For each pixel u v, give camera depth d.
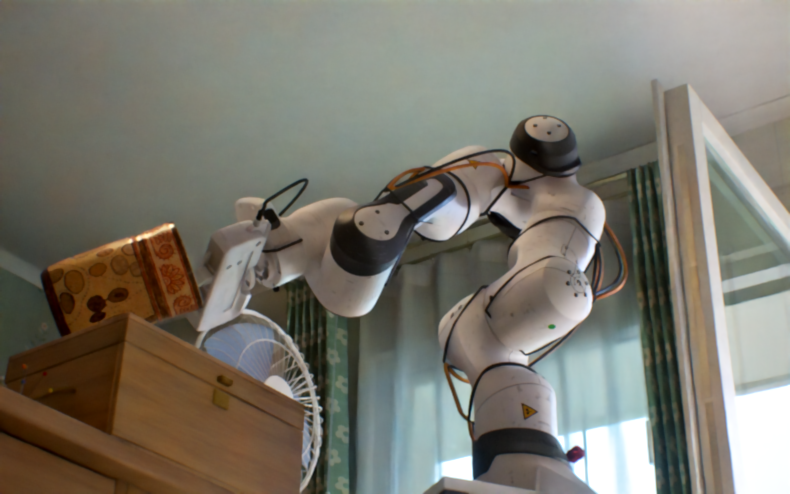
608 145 4.032
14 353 4.643
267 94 3.848
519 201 2.033
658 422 3.435
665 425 3.405
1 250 4.671
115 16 3.565
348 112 3.915
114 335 1.395
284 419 1.562
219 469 1.443
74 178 4.266
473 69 3.723
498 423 1.687
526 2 3.474
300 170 4.192
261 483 1.494
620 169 4.079
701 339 2.624
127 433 1.344
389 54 3.674
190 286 1.651
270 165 4.171
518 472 1.638
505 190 2.012
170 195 4.340
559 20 3.534
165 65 3.743
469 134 3.998
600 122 3.930
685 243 2.746
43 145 4.107
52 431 1.243
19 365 1.481
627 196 4.028
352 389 4.344
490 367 1.739
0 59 3.741
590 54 3.655
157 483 1.356
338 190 4.288
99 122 3.992
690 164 2.827
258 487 1.488
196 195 4.336
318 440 2.030
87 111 3.945
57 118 3.980
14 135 4.064
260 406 1.532
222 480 1.442
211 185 4.281
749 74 3.719
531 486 1.618
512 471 1.642
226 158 4.143
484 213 2.001
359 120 3.949
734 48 3.621
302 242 1.817
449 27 3.568
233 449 1.471
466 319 1.811
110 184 4.292
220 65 3.736
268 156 4.127
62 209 4.434
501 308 1.763
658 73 3.722
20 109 3.946
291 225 1.823
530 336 1.757
